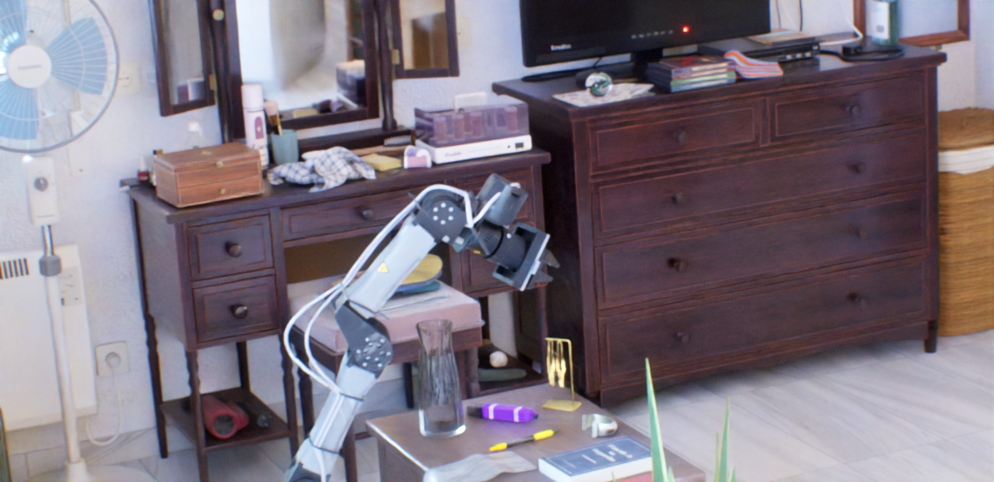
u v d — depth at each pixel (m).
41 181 5.024
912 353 6.027
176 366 5.581
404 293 5.143
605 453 3.652
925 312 5.967
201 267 5.074
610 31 5.622
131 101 5.379
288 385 5.245
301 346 5.224
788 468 5.232
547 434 3.812
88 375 5.404
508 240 3.448
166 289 5.228
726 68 5.528
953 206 6.044
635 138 5.456
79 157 5.348
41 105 5.289
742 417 5.605
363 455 5.502
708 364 5.703
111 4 5.305
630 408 5.726
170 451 5.612
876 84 5.735
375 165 5.300
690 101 5.488
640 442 3.694
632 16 5.639
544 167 5.591
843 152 5.730
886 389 5.747
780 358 5.799
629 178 5.480
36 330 5.322
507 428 3.874
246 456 5.546
